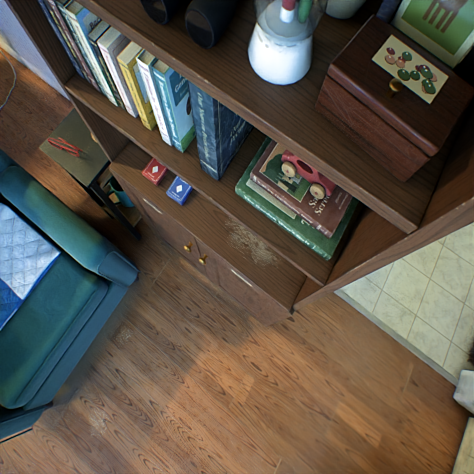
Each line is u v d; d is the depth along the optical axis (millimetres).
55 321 1194
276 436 1502
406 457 1497
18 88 2029
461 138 325
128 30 373
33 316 1197
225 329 1637
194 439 1485
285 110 341
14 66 2079
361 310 1690
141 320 1635
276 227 642
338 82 295
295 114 340
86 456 1449
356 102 295
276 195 617
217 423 1508
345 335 1652
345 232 645
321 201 602
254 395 1551
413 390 1585
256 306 1285
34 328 1184
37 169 1866
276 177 613
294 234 628
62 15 548
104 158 1149
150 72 502
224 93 345
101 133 916
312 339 1639
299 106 343
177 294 1681
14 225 1287
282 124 336
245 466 1461
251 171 615
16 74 2061
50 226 1149
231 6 346
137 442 1473
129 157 1036
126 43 574
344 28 380
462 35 319
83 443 1463
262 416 1525
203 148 588
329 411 1542
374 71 288
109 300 1419
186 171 672
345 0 356
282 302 915
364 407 1554
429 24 332
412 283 1748
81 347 1401
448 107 279
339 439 1508
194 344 1610
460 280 1764
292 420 1524
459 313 1709
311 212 594
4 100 1998
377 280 1746
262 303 1146
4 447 1447
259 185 634
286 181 611
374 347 1639
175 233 1190
